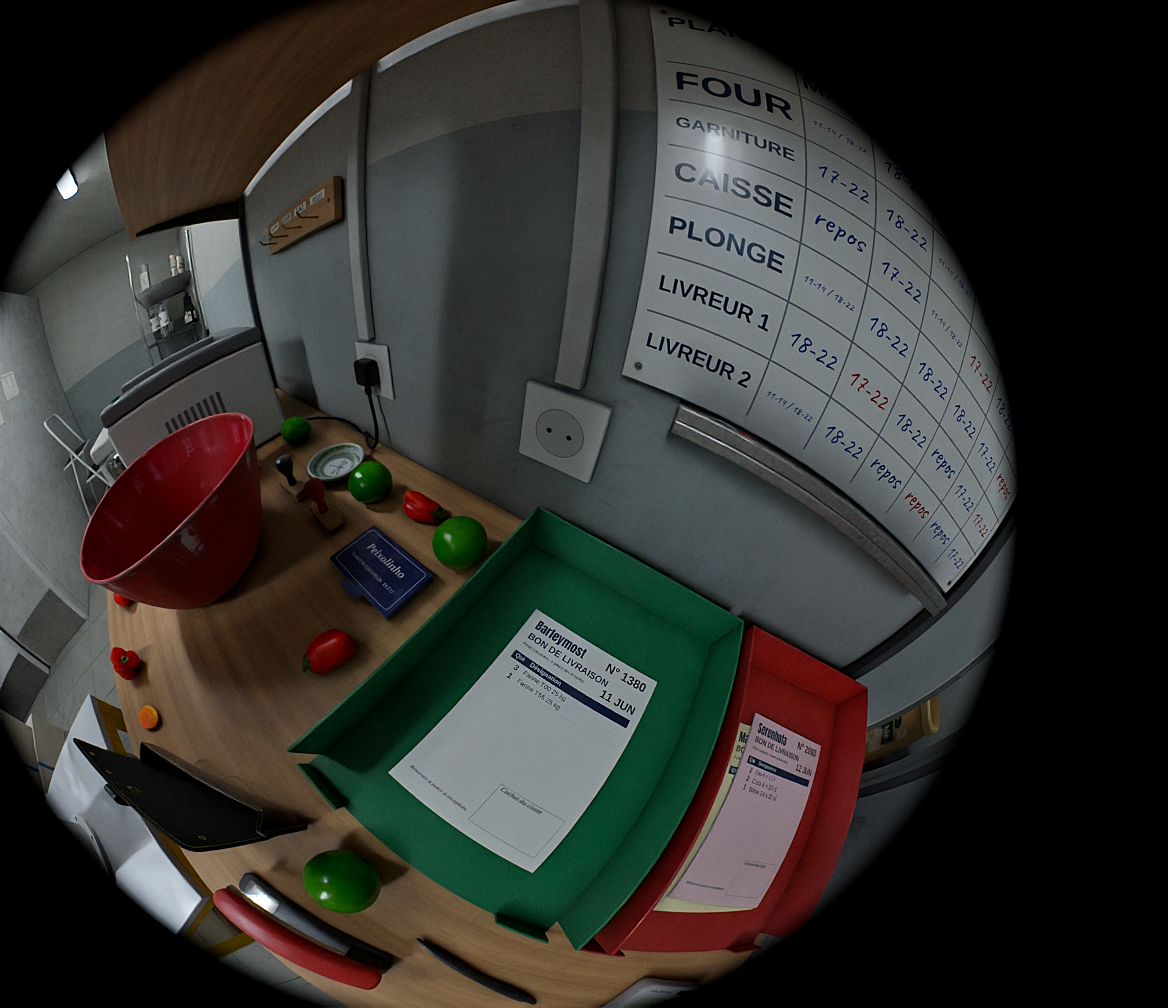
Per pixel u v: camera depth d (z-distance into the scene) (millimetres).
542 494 347
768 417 144
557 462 296
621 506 286
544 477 330
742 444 138
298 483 397
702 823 88
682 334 157
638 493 265
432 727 204
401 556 320
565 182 135
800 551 171
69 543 650
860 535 93
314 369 528
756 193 61
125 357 1320
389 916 64
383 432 489
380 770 171
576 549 311
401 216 223
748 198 67
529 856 118
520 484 360
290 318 481
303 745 143
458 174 166
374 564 310
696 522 238
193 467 313
